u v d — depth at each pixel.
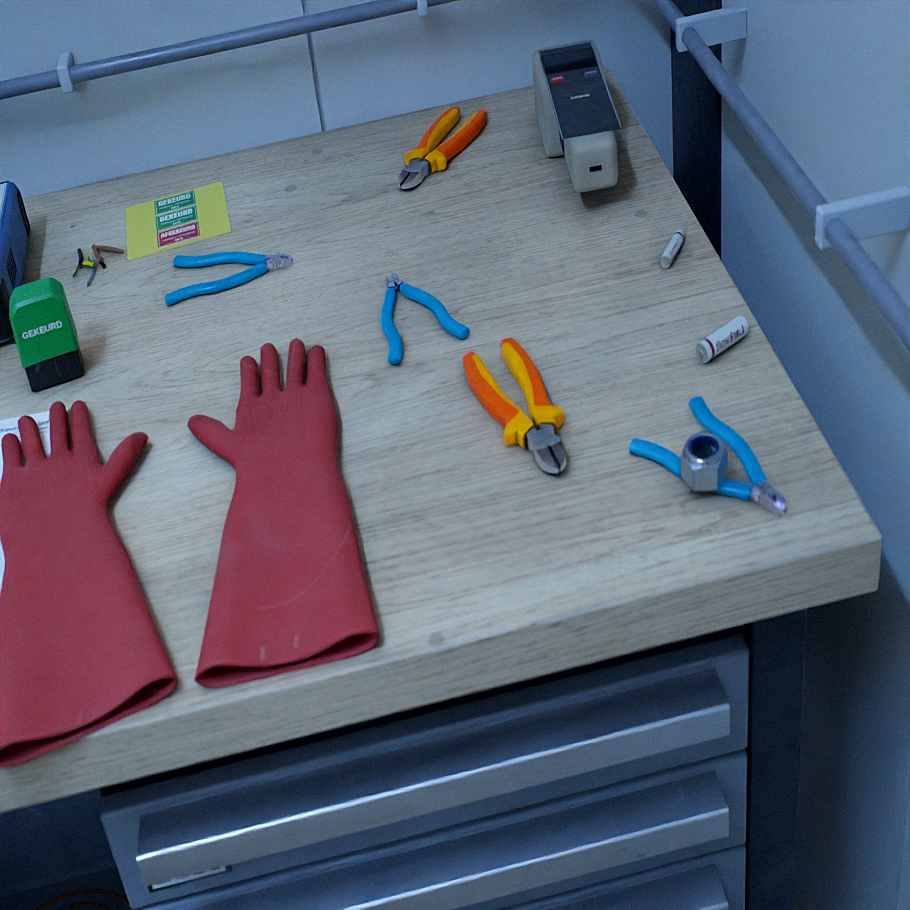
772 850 1.023
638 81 1.452
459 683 0.816
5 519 0.933
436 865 0.925
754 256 1.252
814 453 0.889
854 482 1.069
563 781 0.932
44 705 0.792
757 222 1.227
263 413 0.989
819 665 1.236
